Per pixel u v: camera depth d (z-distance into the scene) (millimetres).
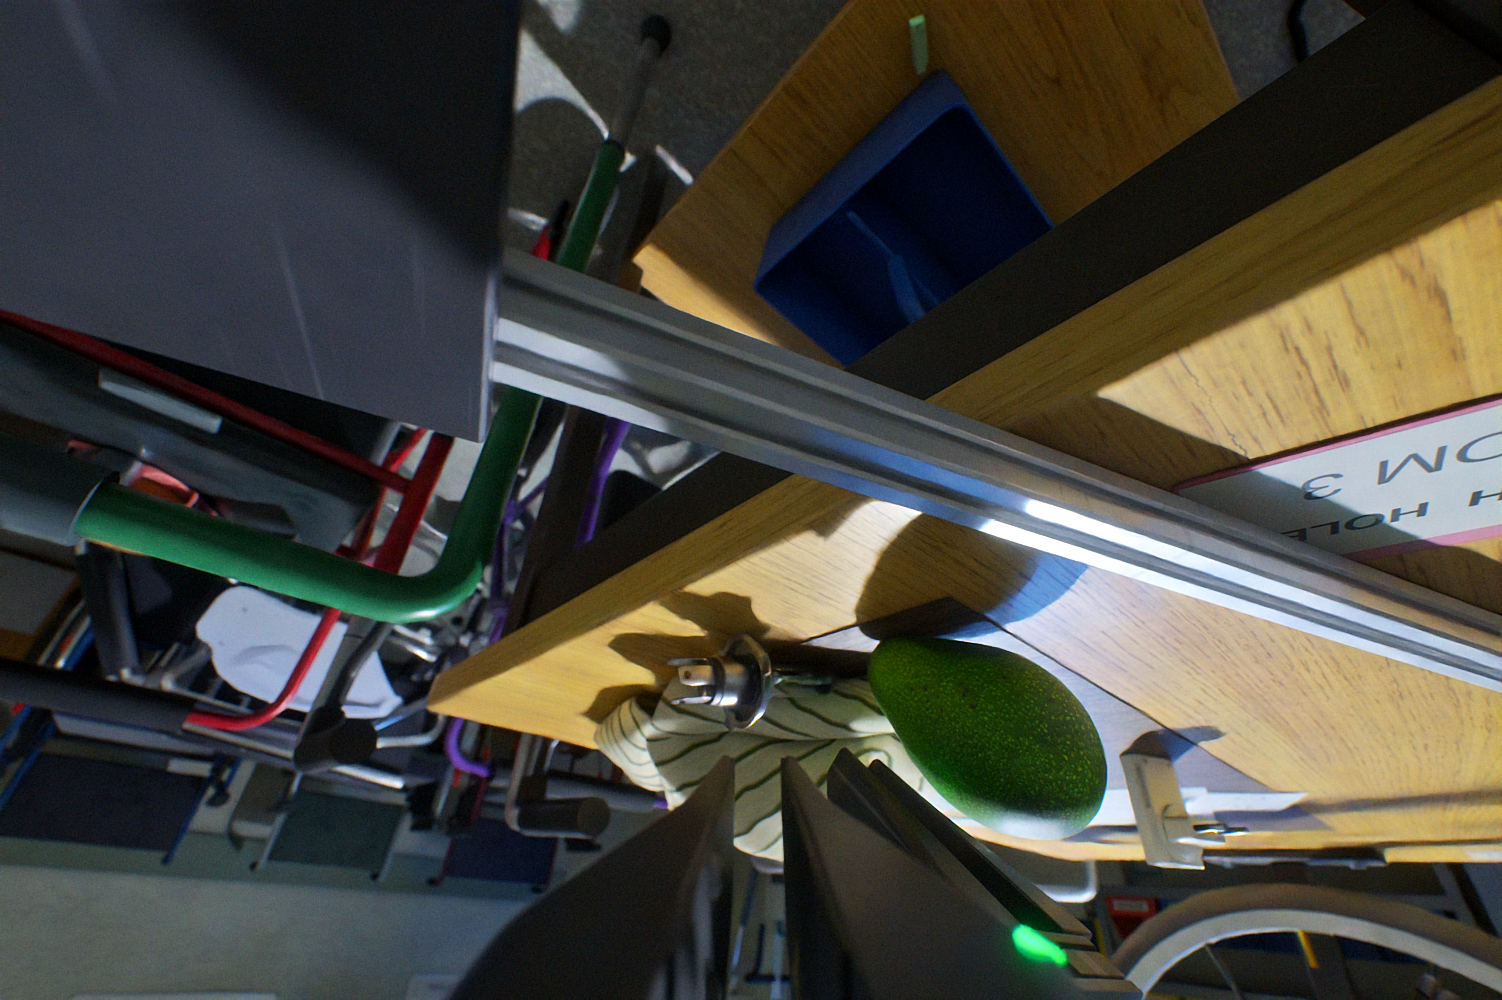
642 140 866
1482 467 155
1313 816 562
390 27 71
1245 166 179
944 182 639
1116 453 163
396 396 125
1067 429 157
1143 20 517
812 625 276
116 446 617
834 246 709
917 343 259
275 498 681
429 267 98
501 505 362
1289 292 121
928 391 242
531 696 412
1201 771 448
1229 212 177
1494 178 103
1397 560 197
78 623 1946
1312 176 163
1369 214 115
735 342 133
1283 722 343
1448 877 1520
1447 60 150
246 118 80
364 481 684
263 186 88
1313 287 119
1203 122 578
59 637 1927
